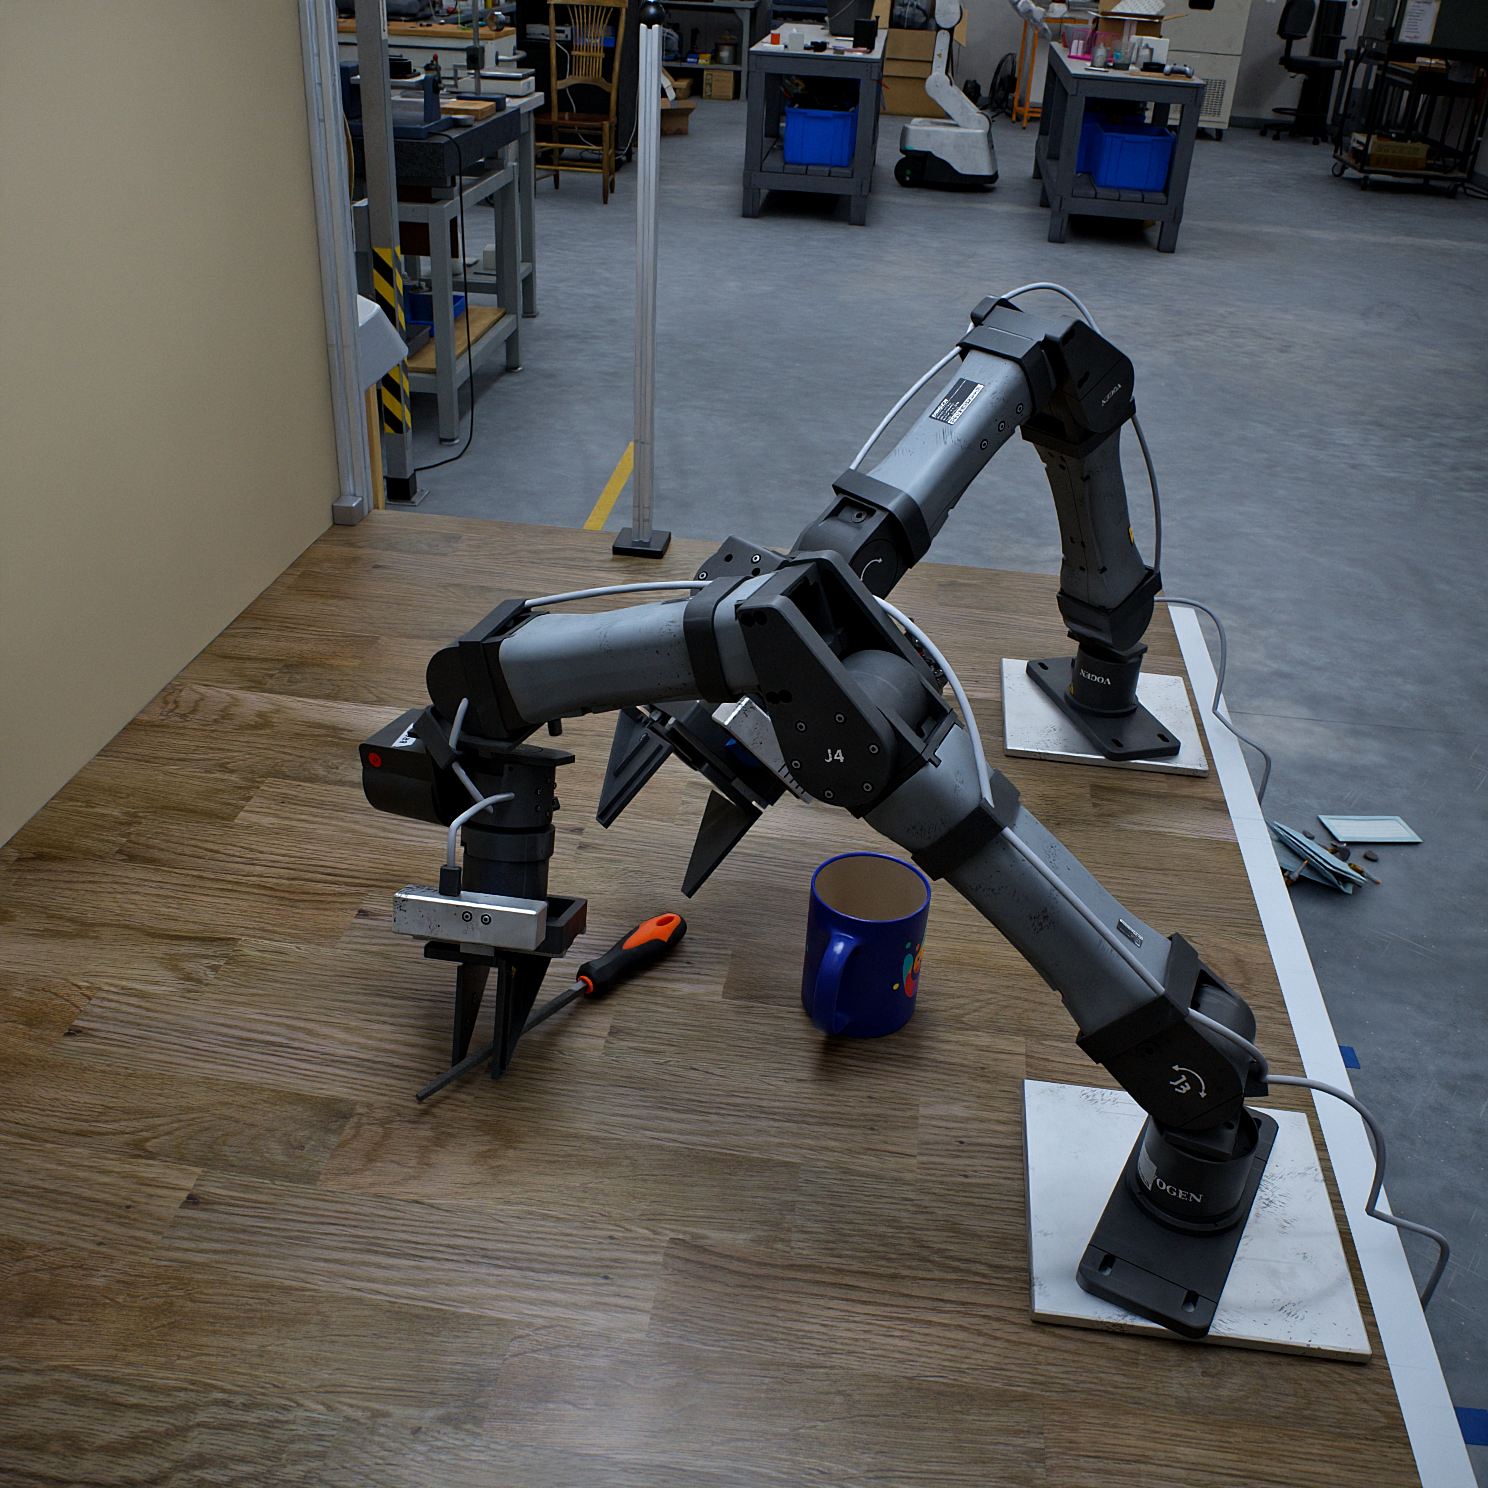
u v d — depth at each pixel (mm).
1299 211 9398
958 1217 852
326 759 1262
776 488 4298
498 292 5482
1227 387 5539
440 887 869
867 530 1020
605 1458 706
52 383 1121
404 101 4806
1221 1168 798
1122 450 4788
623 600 1579
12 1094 896
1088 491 1186
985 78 13616
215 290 1368
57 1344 743
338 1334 759
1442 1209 1967
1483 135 11001
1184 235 8354
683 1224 837
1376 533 4243
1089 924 772
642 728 1030
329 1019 973
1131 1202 841
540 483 4236
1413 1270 1872
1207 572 3909
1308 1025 1023
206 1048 942
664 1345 765
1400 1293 820
